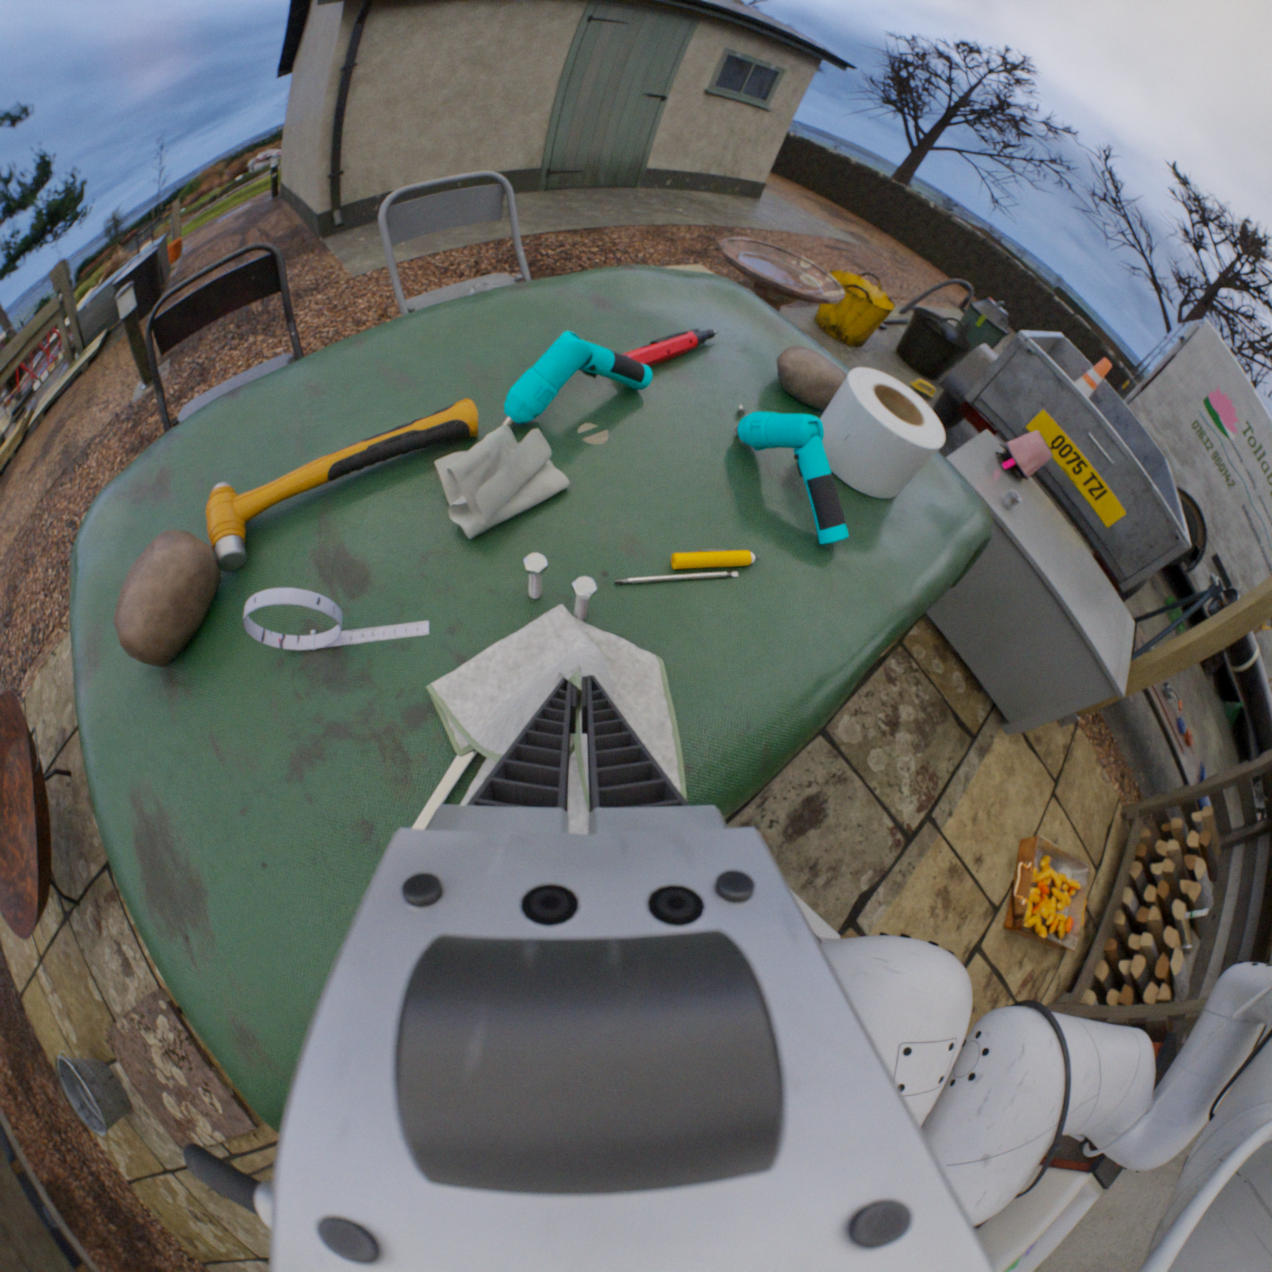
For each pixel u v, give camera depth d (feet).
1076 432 4.093
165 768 0.847
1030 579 3.704
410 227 2.574
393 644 1.178
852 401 1.650
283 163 5.716
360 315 4.942
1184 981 2.261
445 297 3.192
